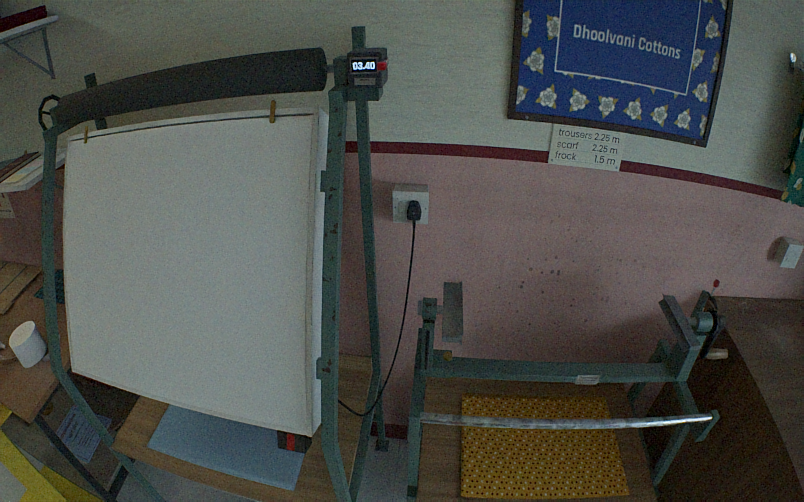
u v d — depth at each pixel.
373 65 0.639
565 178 0.940
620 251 1.023
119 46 0.886
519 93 0.840
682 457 1.066
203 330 0.787
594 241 1.021
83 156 0.809
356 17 0.809
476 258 1.111
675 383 0.903
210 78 0.690
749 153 0.781
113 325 0.828
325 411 0.716
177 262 0.784
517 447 1.086
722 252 0.957
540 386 1.265
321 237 0.788
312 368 0.763
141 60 0.907
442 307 0.885
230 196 0.754
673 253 0.994
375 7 0.791
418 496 0.989
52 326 0.828
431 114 0.911
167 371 0.811
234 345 0.778
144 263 0.798
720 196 0.869
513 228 1.042
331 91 0.652
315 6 0.804
